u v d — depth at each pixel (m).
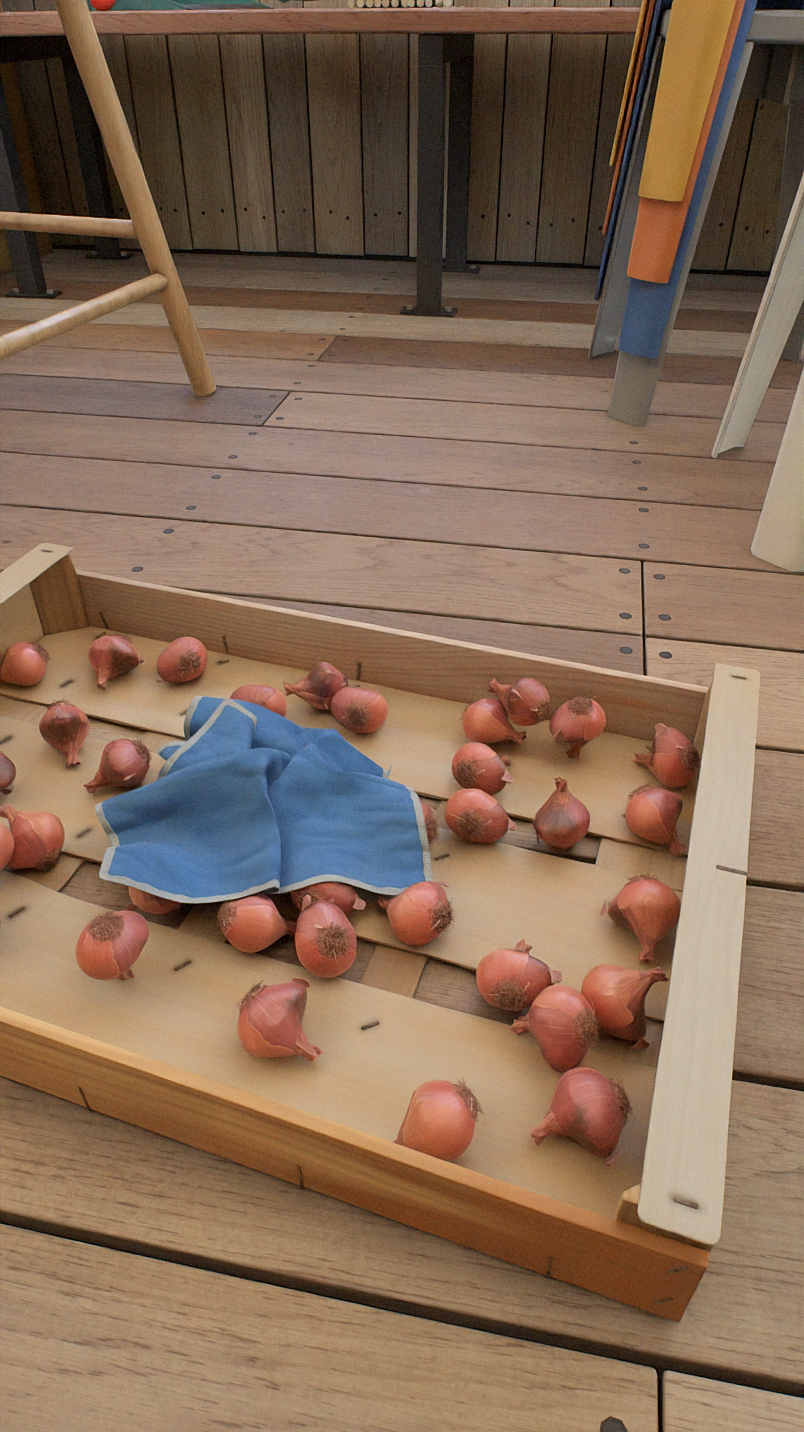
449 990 0.535
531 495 1.063
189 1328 0.398
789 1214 0.435
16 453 1.179
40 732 0.674
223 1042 0.501
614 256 1.346
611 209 1.324
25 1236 0.428
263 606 0.758
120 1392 0.380
